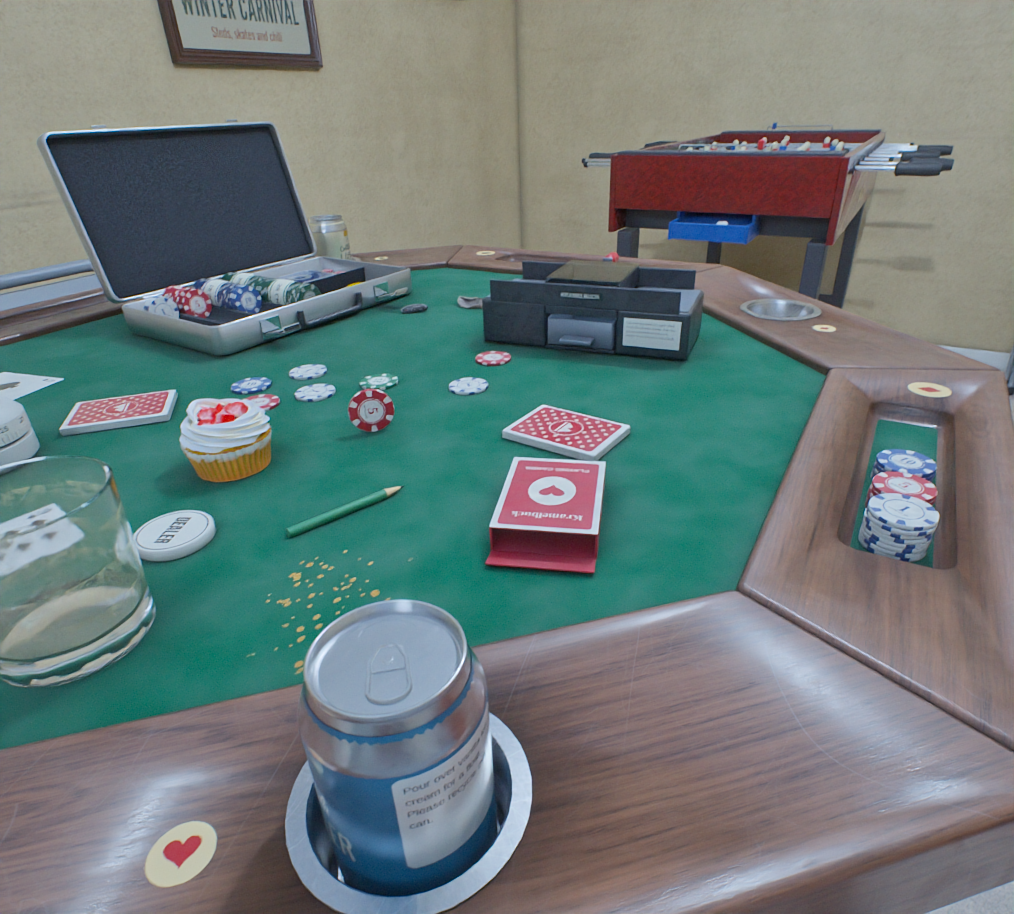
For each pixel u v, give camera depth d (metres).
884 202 2.559
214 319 0.862
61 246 1.550
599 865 0.234
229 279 0.921
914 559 0.404
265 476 0.511
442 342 0.786
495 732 0.283
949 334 2.647
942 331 2.654
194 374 0.714
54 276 1.077
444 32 2.537
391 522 0.449
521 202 3.296
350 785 0.209
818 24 2.418
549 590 0.382
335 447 0.551
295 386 0.675
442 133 2.658
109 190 0.830
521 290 0.727
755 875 0.230
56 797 0.263
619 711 0.293
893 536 0.398
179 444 0.564
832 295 2.629
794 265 2.813
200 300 0.859
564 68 2.916
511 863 0.236
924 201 2.496
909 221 2.546
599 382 0.661
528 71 2.998
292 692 0.308
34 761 0.278
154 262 0.877
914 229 2.550
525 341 0.755
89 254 0.813
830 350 0.695
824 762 0.268
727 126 2.706
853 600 0.353
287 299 0.861
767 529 0.413
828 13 2.390
